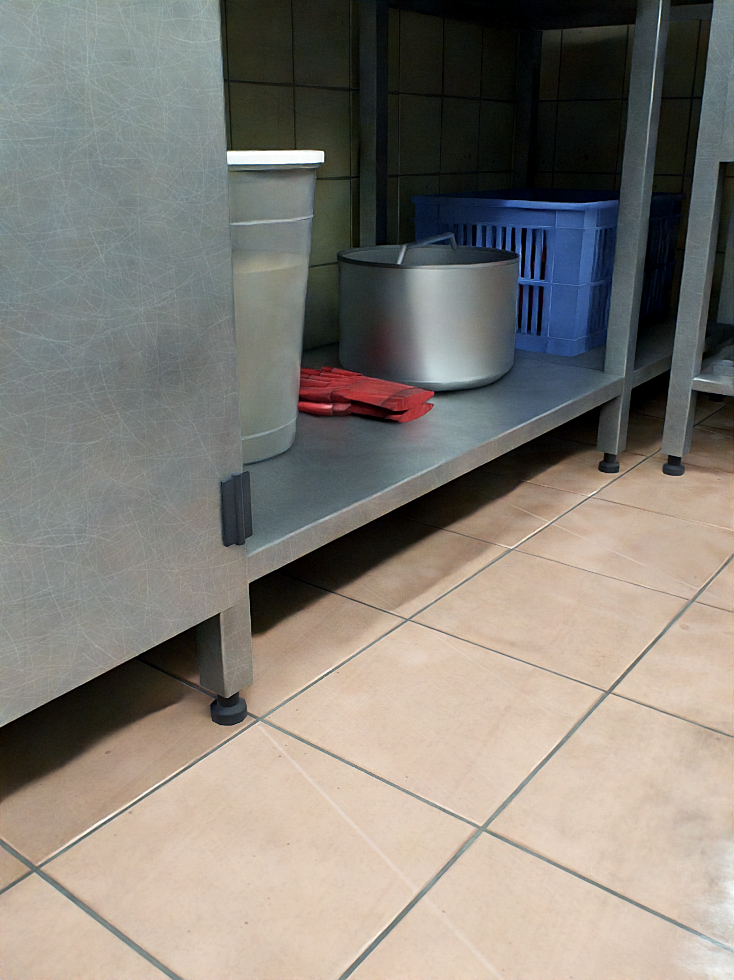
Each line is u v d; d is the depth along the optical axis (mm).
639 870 696
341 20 1599
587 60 1985
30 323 579
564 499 1427
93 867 698
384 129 1641
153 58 608
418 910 660
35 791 781
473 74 1958
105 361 632
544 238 2054
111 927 647
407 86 1787
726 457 1619
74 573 651
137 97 605
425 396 1245
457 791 783
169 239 653
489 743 846
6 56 528
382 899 670
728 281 1880
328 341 1766
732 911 658
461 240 1668
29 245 567
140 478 681
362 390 1250
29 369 586
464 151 1995
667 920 653
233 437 750
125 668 966
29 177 557
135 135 611
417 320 1305
